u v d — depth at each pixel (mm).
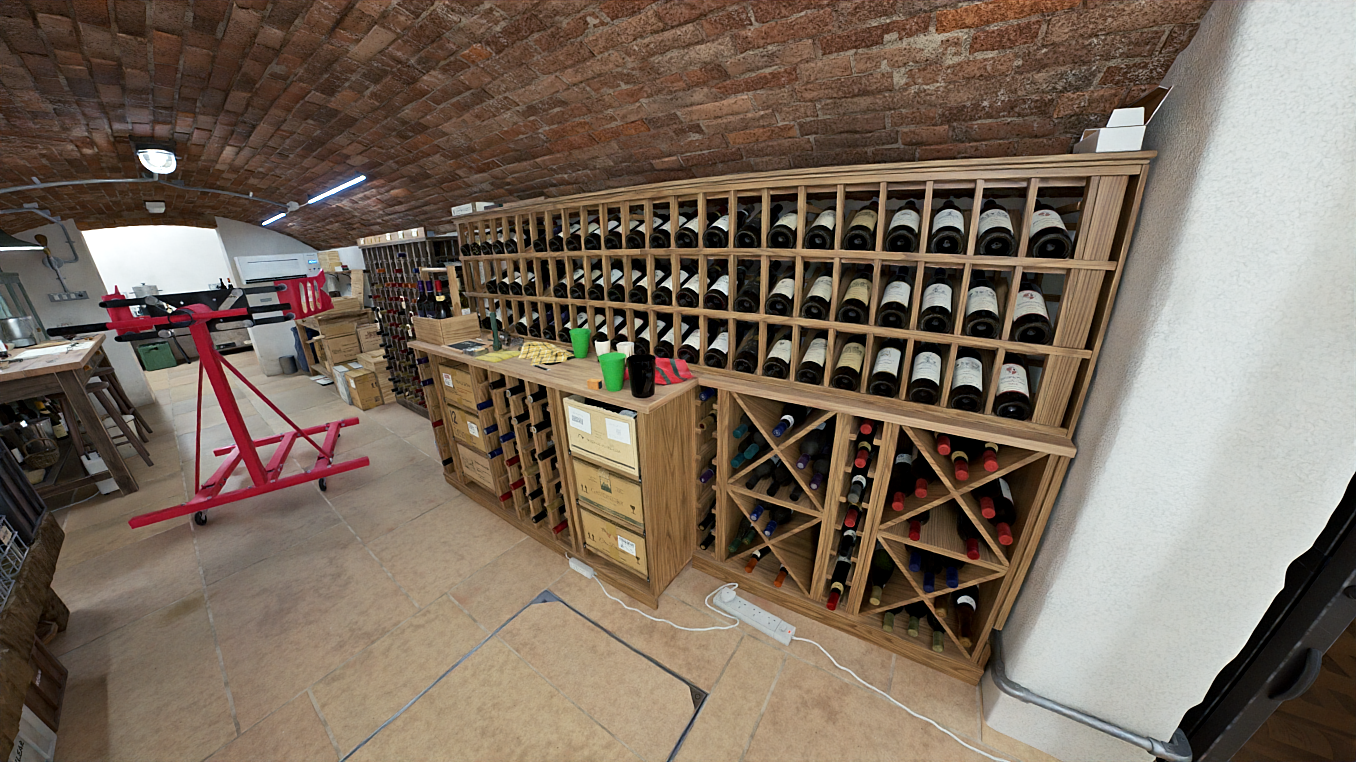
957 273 1101
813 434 1304
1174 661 683
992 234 796
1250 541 580
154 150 1509
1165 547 651
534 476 1661
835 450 1126
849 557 1371
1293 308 491
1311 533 535
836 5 687
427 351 1786
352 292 3825
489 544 1715
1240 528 584
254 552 1599
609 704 1069
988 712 960
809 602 1307
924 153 982
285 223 3519
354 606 1362
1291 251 477
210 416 3093
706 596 1449
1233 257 514
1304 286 479
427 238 2259
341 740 944
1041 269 798
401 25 865
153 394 3572
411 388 2976
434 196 2128
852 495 1095
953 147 928
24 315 2497
